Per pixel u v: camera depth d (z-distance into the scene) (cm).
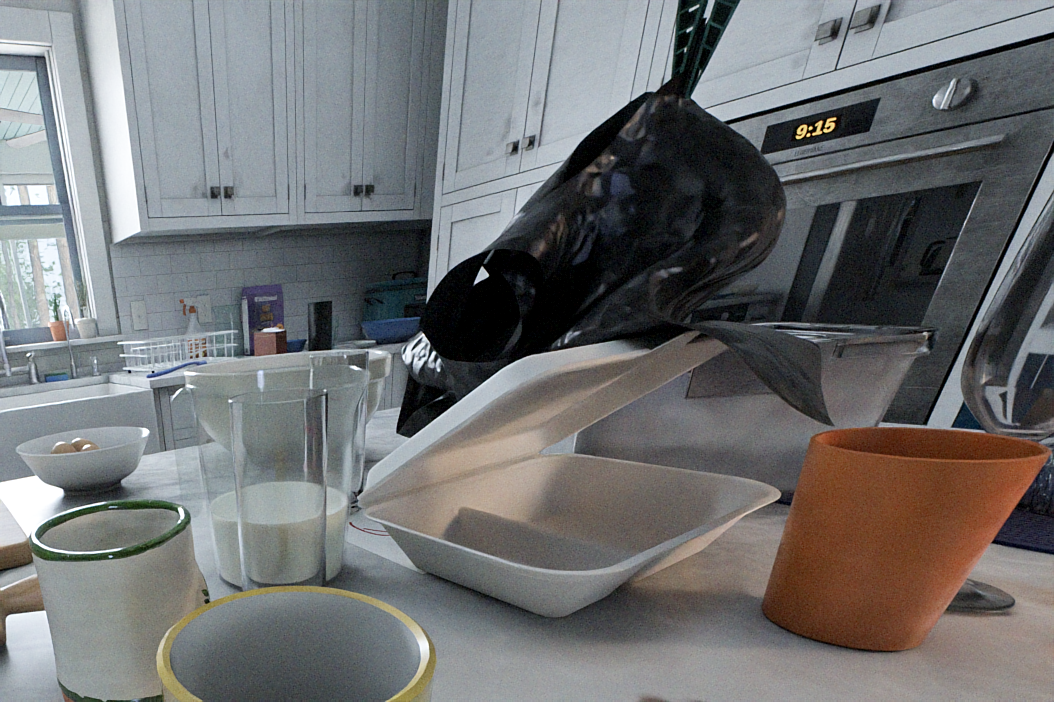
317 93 227.2
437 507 45.7
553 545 40.4
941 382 128.0
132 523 32.9
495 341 43.0
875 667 28.7
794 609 31.5
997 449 27.7
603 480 48.5
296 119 226.7
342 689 21.5
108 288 250.1
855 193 131.4
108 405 206.3
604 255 38.8
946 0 114.9
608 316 33.3
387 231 298.6
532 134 188.9
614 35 163.4
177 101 207.5
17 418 194.8
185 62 204.1
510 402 38.7
